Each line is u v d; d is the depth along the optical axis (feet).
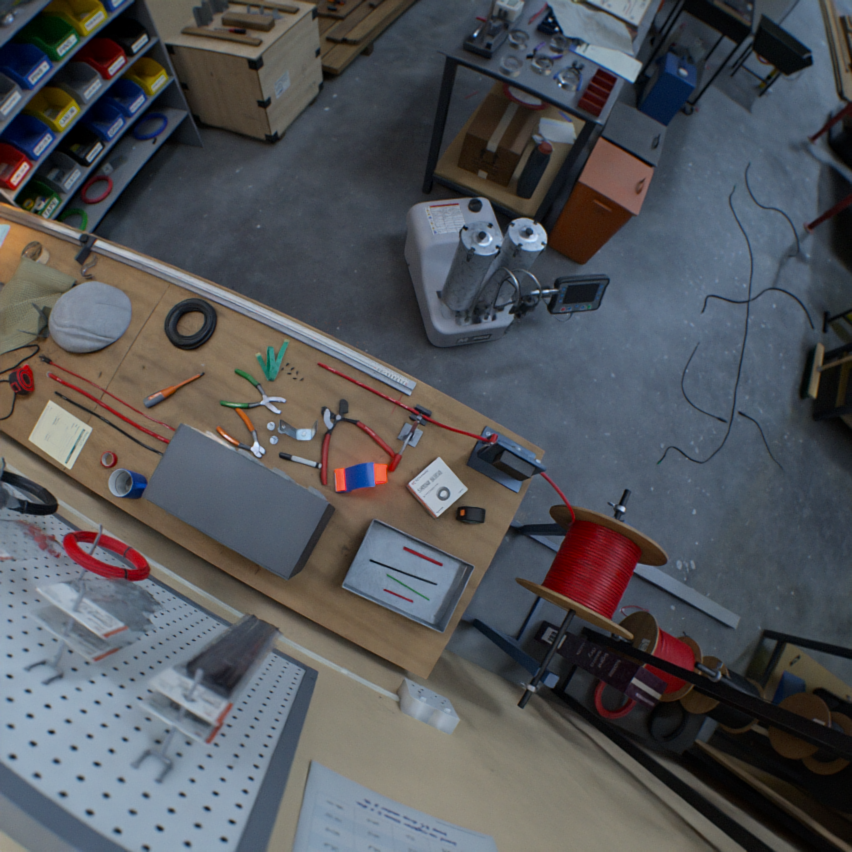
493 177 6.412
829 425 6.990
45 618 1.266
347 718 2.447
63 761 0.935
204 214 7.080
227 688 1.349
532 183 6.080
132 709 1.328
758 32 5.763
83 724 1.114
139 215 7.083
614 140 5.336
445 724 3.001
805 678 6.206
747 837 2.484
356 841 1.377
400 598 3.886
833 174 7.302
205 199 7.094
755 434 6.966
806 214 7.210
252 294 7.015
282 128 6.895
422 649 3.883
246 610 3.471
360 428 3.955
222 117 6.685
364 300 7.015
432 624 3.870
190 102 6.490
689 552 6.875
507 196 6.511
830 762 3.516
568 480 6.913
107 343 3.909
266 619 3.529
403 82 7.231
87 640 1.308
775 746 3.853
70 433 3.945
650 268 7.079
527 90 4.253
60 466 3.934
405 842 1.492
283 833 1.255
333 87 7.218
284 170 7.121
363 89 7.217
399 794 1.857
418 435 3.941
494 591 6.843
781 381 7.015
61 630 1.264
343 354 3.939
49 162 5.155
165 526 3.916
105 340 3.863
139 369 3.972
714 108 7.312
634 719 6.358
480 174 6.470
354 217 7.080
